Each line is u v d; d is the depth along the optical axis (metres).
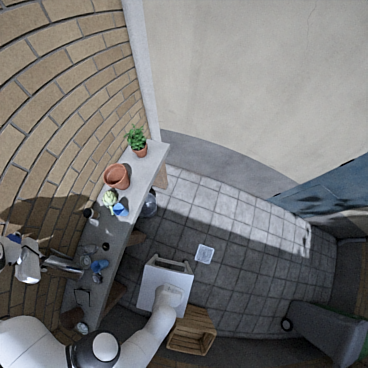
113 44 0.260
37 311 0.319
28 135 0.209
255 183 1.168
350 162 0.357
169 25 0.224
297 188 0.889
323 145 0.418
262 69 0.292
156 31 0.254
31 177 0.269
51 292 0.426
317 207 0.929
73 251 0.590
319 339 0.422
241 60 0.296
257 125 0.585
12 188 0.211
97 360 0.112
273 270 1.159
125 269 1.194
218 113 0.632
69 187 0.463
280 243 1.246
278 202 1.283
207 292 1.127
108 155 0.655
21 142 0.196
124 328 0.771
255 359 0.598
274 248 1.233
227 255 1.232
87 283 0.556
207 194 1.418
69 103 0.286
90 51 0.214
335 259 1.114
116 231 0.642
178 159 1.341
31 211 0.300
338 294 0.824
